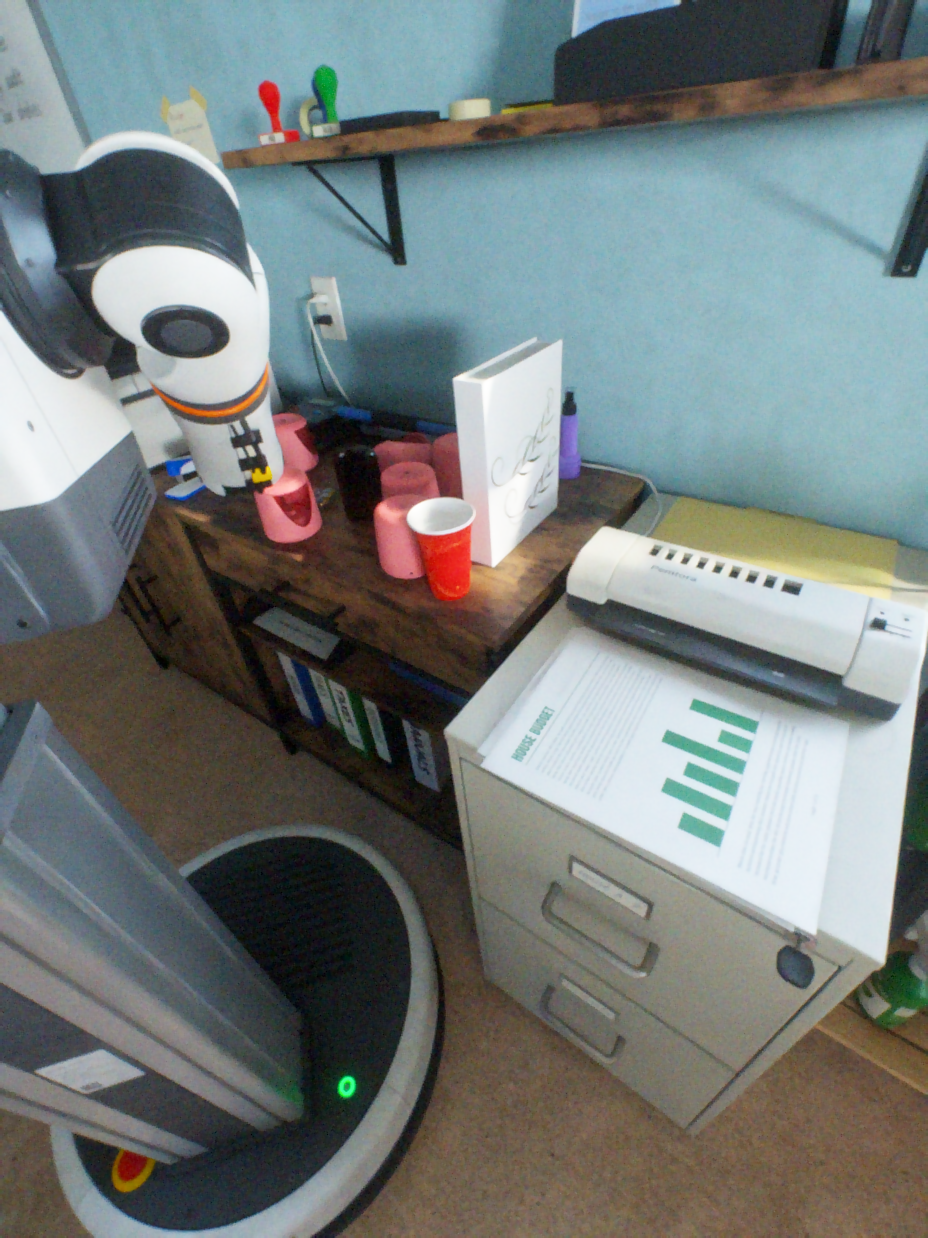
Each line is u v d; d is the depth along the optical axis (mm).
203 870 943
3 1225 815
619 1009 708
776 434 781
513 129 569
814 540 767
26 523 299
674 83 521
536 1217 783
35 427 296
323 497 907
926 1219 757
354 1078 713
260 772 1403
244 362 386
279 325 1236
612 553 653
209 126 1047
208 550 1008
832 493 782
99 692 1668
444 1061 926
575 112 531
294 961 823
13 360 289
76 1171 663
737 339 744
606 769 505
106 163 295
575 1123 856
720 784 485
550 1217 783
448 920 1098
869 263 629
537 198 790
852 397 707
